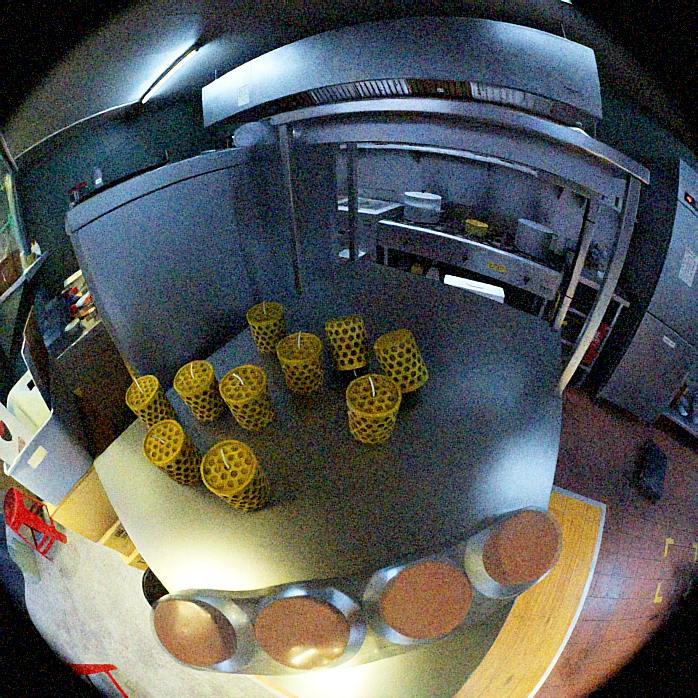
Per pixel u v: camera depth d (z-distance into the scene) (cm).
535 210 162.2
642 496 85.4
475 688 30.5
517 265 150.3
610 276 25.7
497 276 163.7
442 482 33.3
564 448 131.3
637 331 101.3
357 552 27.0
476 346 53.3
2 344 40.6
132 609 60.5
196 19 37.5
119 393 114.9
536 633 43.0
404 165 202.7
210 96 150.8
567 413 150.5
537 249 147.1
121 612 55.6
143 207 31.9
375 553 26.8
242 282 58.7
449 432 39.1
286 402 44.3
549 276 139.6
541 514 12.1
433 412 42.0
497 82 68.8
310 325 59.5
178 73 107.6
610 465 112.8
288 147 43.9
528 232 144.9
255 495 28.6
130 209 29.9
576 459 123.6
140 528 26.0
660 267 72.3
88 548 77.9
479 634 16.5
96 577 65.6
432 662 14.7
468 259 169.6
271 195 54.5
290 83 121.2
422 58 77.8
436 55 72.7
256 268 60.5
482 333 56.4
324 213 72.3
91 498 41.1
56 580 44.9
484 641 15.5
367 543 27.8
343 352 44.5
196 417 40.3
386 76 95.4
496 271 162.1
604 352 149.0
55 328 101.6
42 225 126.9
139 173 35.8
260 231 56.8
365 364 45.4
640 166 12.0
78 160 128.7
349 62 96.1
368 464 36.1
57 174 112.6
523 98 96.9
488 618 18.0
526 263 144.5
